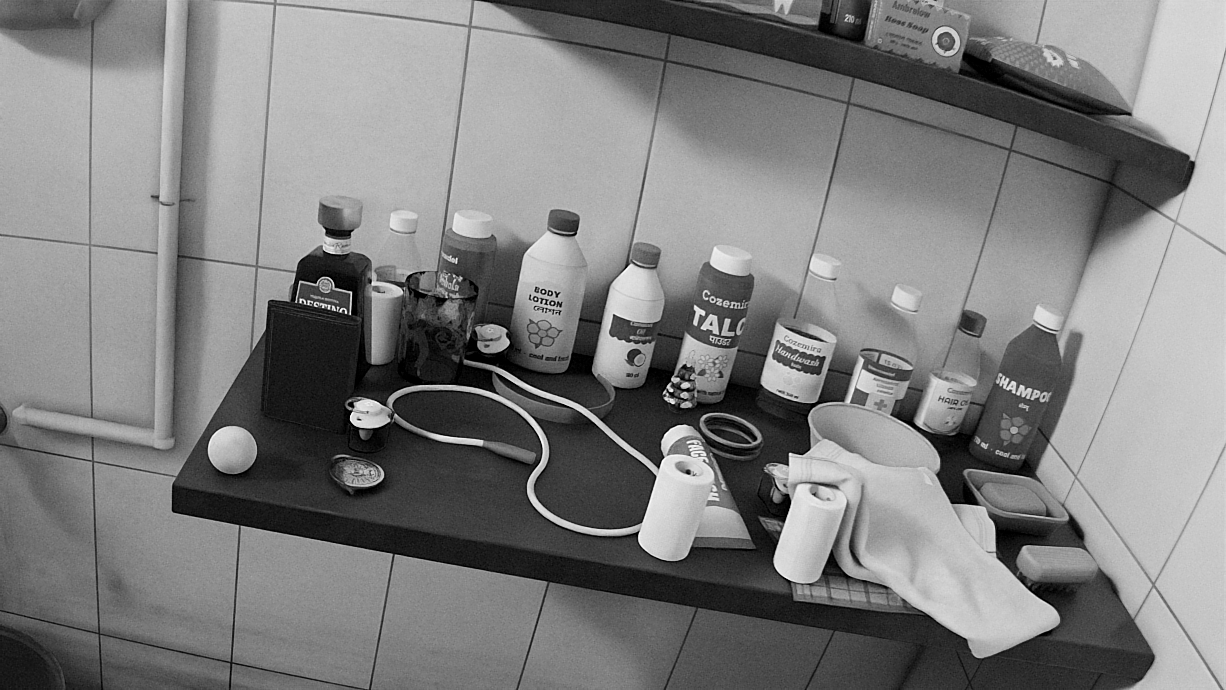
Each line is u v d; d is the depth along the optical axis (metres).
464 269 1.024
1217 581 0.619
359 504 0.825
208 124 1.076
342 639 1.398
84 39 1.054
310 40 1.004
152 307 1.207
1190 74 0.683
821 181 0.943
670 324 1.068
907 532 0.783
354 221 0.918
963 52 0.771
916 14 0.726
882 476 0.796
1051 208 0.876
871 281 0.980
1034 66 0.715
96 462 1.341
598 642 1.304
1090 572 0.745
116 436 1.283
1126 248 0.809
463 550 0.802
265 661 1.451
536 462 0.900
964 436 1.024
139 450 1.315
